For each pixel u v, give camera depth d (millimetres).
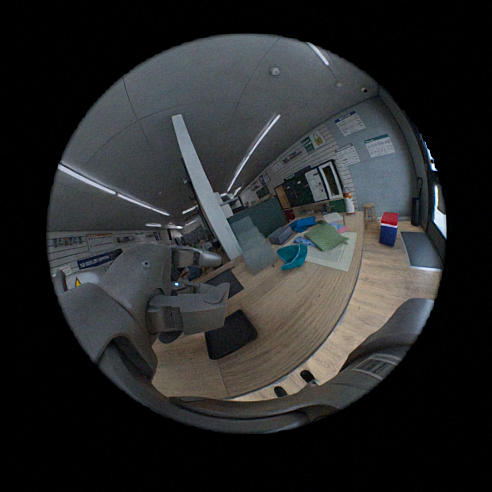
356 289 471
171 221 3640
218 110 479
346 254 178
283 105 500
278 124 932
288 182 2257
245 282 309
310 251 291
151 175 862
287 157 2105
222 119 638
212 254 132
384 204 547
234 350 91
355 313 301
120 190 535
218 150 1266
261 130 1052
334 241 241
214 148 1168
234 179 2980
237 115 635
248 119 748
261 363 63
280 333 110
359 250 152
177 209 2874
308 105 410
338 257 191
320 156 1363
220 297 67
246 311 192
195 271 662
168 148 668
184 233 7105
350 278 120
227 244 591
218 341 121
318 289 156
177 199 2215
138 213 1356
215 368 57
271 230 817
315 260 240
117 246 916
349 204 294
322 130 887
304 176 1767
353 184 1061
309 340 72
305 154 1635
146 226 2216
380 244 518
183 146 420
